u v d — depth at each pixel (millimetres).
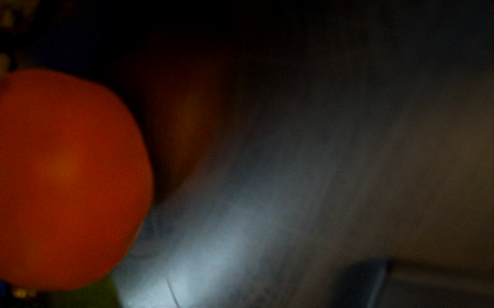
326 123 81
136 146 85
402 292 84
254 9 77
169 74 93
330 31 72
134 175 84
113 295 149
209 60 87
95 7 93
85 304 161
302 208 94
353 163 83
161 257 127
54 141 72
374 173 82
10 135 73
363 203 86
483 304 76
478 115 67
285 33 76
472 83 65
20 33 103
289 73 80
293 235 99
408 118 73
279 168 92
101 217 80
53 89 76
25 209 77
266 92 84
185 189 109
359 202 86
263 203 99
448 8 62
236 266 114
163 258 127
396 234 86
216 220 109
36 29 105
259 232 104
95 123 75
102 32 96
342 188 87
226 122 93
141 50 94
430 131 72
